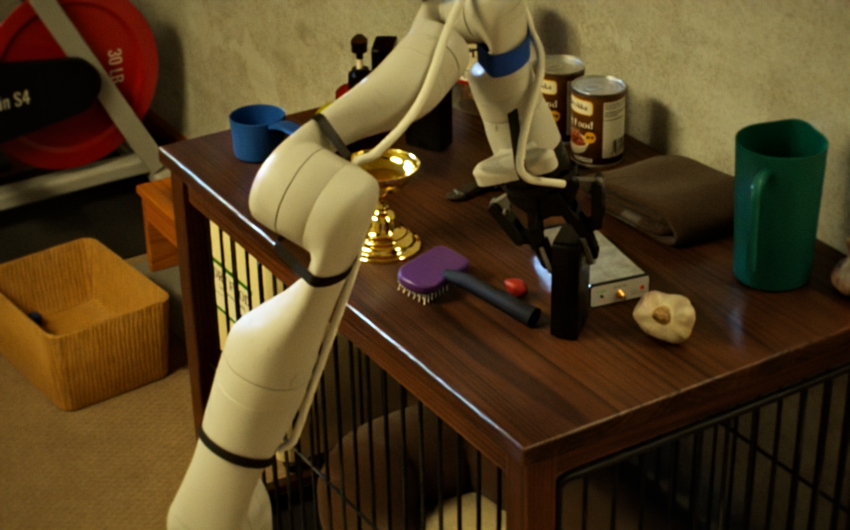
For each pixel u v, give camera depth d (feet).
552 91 8.053
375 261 7.115
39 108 12.196
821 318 6.668
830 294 6.839
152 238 11.935
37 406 10.517
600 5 8.304
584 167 7.947
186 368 10.909
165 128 13.714
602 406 6.135
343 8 10.622
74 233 12.612
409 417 8.869
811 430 7.741
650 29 8.013
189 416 10.408
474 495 8.943
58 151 12.646
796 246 6.761
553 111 8.097
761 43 7.357
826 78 7.059
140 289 10.881
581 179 6.281
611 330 6.614
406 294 6.892
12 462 9.968
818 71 7.090
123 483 9.778
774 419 7.960
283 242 7.314
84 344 10.286
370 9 10.324
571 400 6.174
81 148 12.738
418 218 7.498
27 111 12.153
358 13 10.470
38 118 12.222
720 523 6.758
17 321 10.516
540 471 6.045
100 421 10.363
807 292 6.857
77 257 11.318
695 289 6.894
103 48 12.540
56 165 12.673
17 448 10.100
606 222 7.439
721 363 6.382
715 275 6.996
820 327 6.606
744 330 6.596
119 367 10.533
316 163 5.289
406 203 7.633
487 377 6.323
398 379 6.773
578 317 6.508
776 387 6.614
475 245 7.263
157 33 13.461
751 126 6.855
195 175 7.936
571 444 6.017
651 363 6.392
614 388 6.241
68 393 10.380
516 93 6.039
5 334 10.824
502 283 6.963
